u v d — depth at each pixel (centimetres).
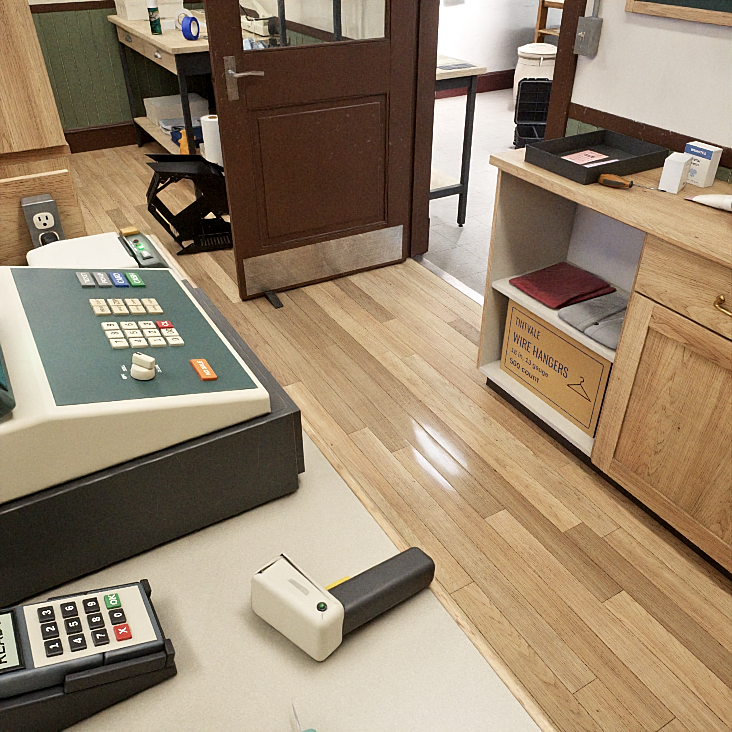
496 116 592.7
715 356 162.5
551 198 229.5
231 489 76.7
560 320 212.9
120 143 520.2
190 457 71.4
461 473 222.1
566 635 173.0
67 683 56.3
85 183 452.7
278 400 77.4
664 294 170.1
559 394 227.7
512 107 618.6
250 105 273.1
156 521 73.3
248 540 76.5
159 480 70.8
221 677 63.0
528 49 573.5
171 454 70.0
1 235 129.5
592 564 191.5
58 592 70.8
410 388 261.0
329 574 72.6
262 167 289.6
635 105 207.4
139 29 419.3
